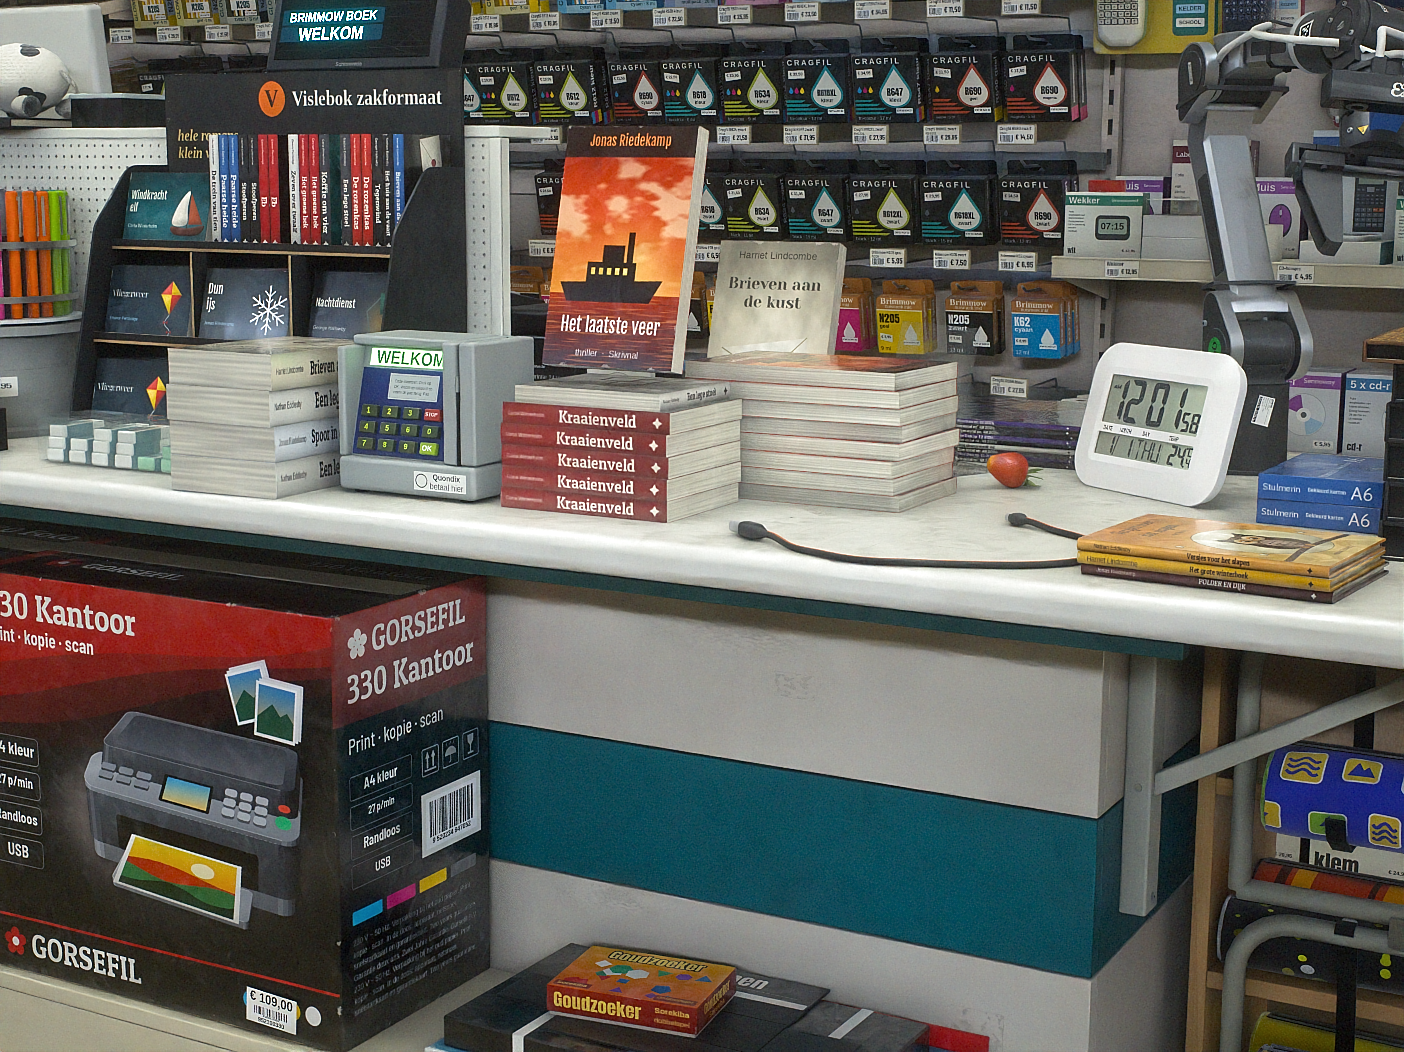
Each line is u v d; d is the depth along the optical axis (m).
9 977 2.154
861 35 3.687
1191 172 3.418
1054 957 1.864
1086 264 3.294
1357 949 1.937
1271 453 2.046
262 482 1.876
